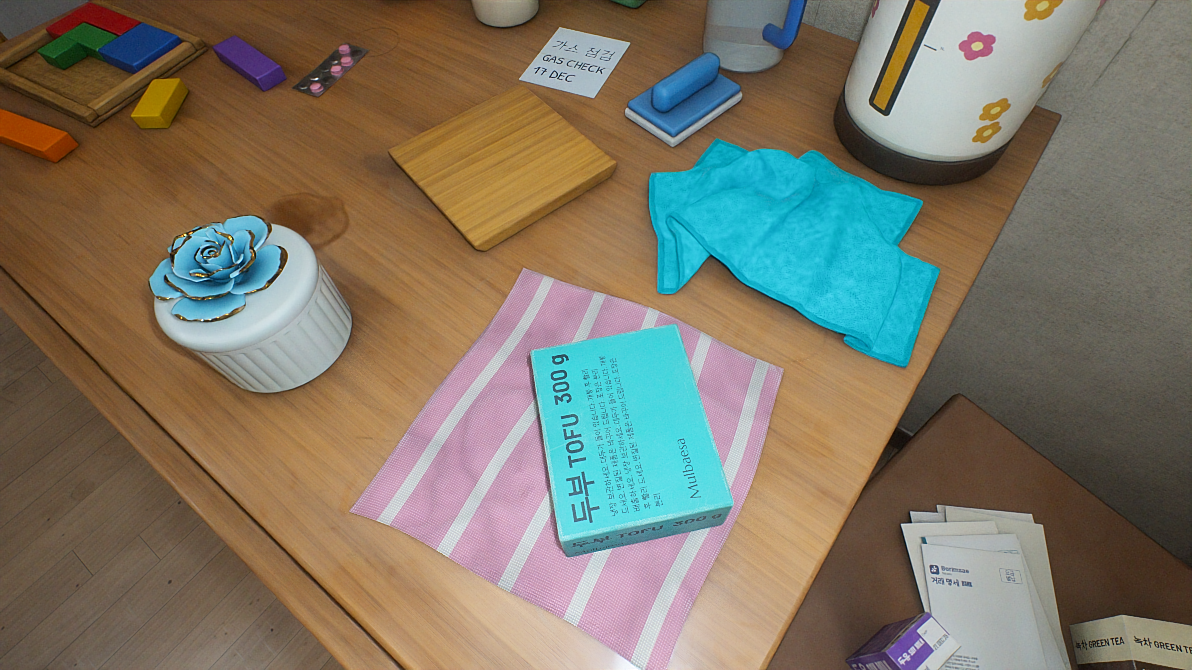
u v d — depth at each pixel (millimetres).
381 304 469
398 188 537
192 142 577
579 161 528
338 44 657
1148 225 616
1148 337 700
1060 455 916
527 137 547
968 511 650
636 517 330
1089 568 623
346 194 534
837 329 435
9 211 535
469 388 426
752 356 436
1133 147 576
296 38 665
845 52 624
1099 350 750
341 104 602
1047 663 570
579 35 653
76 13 666
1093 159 605
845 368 428
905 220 495
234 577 1063
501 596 354
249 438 412
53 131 567
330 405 424
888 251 453
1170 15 495
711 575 357
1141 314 686
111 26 650
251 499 390
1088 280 696
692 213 474
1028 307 769
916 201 498
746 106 583
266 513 384
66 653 1006
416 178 523
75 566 1081
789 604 348
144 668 991
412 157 537
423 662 337
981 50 414
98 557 1088
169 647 1006
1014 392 884
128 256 503
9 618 1037
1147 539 637
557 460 349
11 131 569
